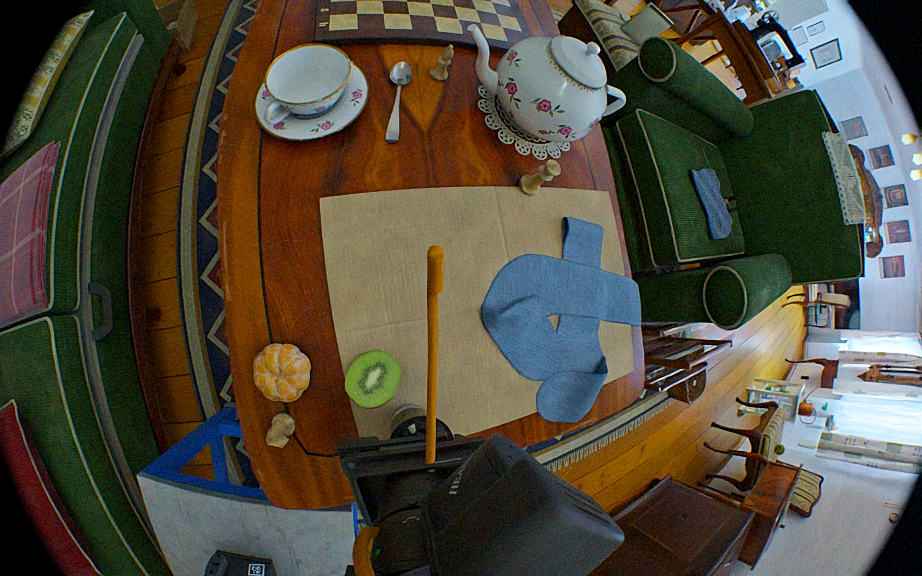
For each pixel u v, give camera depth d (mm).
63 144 164
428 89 335
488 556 73
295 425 274
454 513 101
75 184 224
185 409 601
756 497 798
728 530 676
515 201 366
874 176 1337
